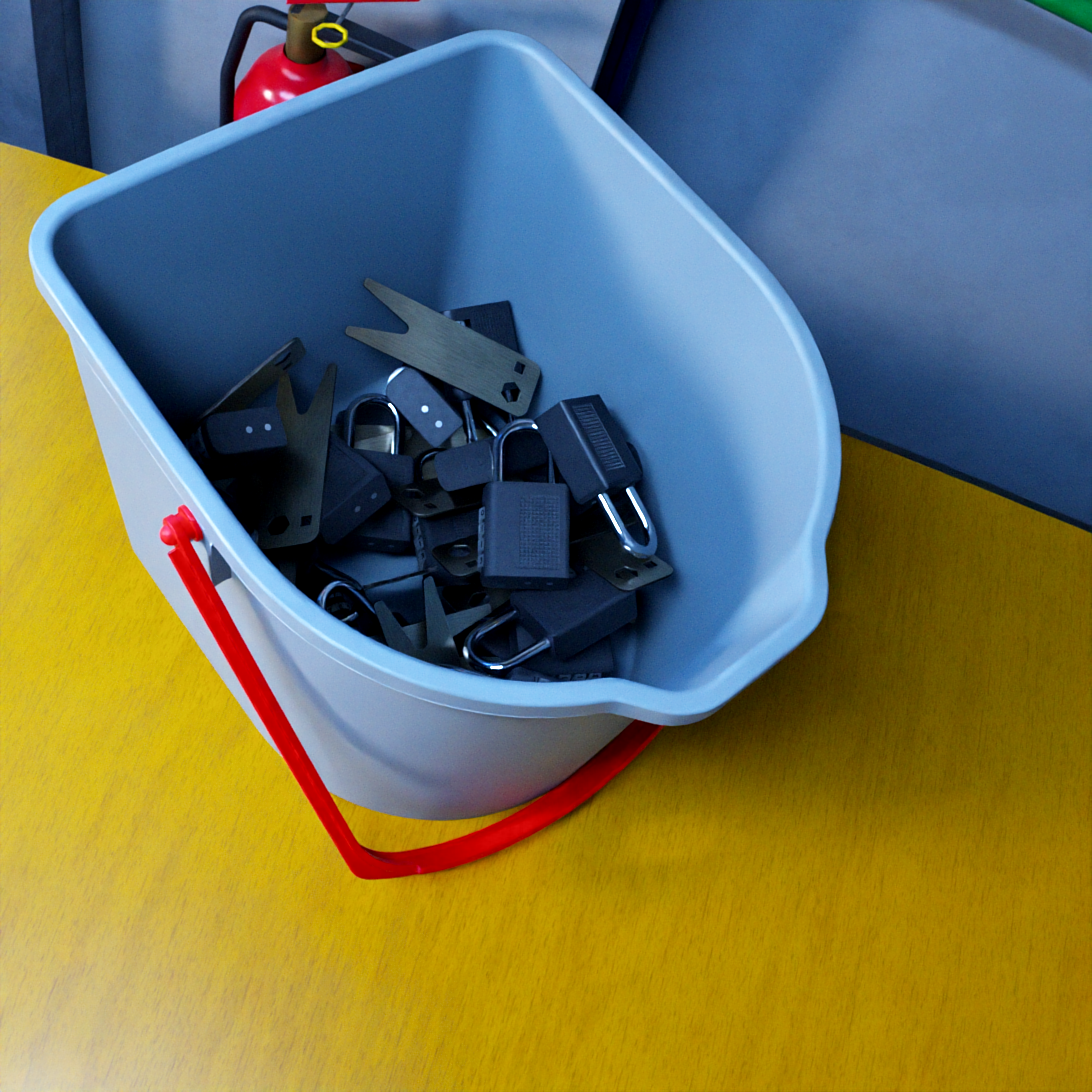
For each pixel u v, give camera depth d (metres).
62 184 0.846
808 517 0.539
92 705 0.690
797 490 0.571
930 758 0.799
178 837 0.669
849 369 1.452
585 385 0.749
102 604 0.718
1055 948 0.758
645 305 0.669
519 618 0.697
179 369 0.665
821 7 1.045
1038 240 1.201
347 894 0.678
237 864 0.671
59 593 0.714
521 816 0.709
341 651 0.463
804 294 1.367
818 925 0.731
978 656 0.843
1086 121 1.060
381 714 0.535
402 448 0.749
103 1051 0.609
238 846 0.675
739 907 0.725
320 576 0.721
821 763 0.780
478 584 0.739
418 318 0.731
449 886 0.693
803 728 0.788
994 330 1.328
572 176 0.660
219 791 0.686
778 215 1.277
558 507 0.680
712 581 0.661
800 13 1.057
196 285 0.623
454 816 0.698
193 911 0.653
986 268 1.255
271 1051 0.630
